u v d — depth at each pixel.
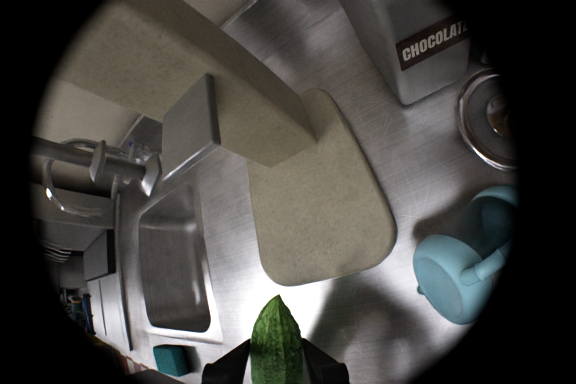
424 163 0.228
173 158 0.148
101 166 0.086
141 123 0.493
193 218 0.740
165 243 0.668
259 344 0.170
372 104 0.279
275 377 0.169
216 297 0.371
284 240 0.271
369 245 0.212
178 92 0.158
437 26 0.137
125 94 0.144
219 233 0.397
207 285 0.389
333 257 0.231
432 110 0.230
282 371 0.168
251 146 0.249
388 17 0.131
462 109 0.199
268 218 0.292
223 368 0.131
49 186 0.324
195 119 0.141
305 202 0.265
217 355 0.343
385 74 0.237
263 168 0.314
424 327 0.188
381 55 0.196
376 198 0.218
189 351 0.389
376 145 0.267
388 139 0.259
